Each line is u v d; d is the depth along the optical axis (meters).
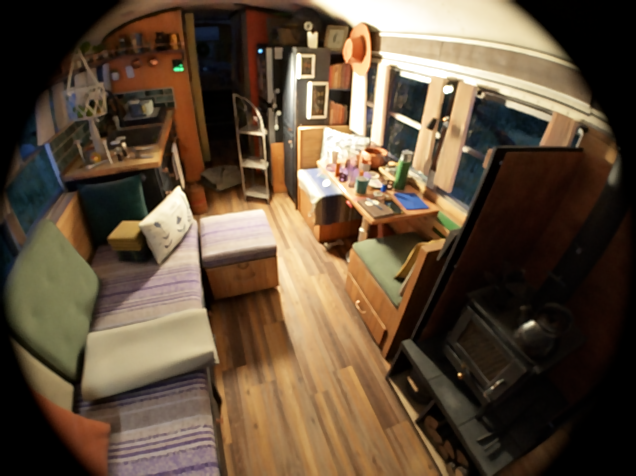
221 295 1.944
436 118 1.495
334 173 2.093
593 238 0.698
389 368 1.674
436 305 1.227
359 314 1.989
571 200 0.984
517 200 0.899
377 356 1.736
